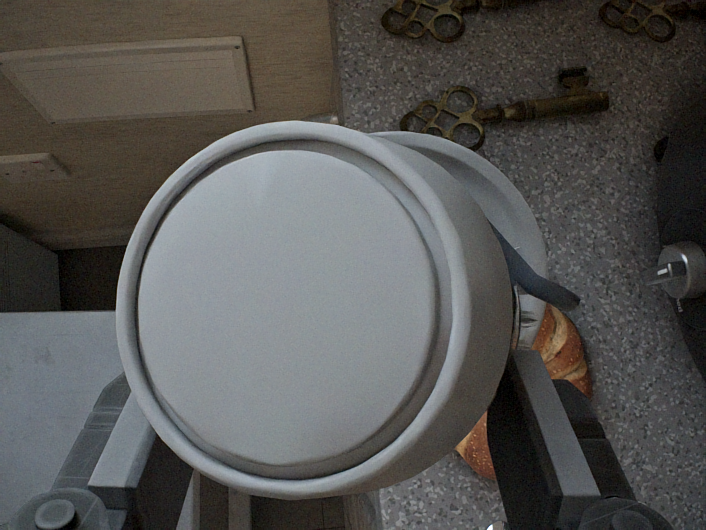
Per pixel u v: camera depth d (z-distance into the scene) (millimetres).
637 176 455
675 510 418
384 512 403
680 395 431
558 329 400
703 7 468
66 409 533
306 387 82
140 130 804
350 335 81
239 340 85
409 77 453
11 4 517
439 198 82
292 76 701
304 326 83
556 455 94
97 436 101
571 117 458
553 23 469
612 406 426
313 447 82
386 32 457
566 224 444
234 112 756
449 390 79
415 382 80
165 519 101
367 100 447
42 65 603
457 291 80
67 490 85
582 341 431
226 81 672
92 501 83
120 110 720
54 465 524
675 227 403
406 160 84
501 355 95
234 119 798
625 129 460
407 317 80
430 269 80
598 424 107
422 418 80
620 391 428
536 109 441
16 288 1084
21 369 535
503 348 95
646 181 455
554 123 456
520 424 104
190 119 786
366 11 458
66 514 79
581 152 454
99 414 106
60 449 527
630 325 436
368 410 80
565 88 461
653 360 433
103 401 109
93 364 541
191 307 87
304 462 82
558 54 465
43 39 578
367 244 82
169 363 87
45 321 543
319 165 85
